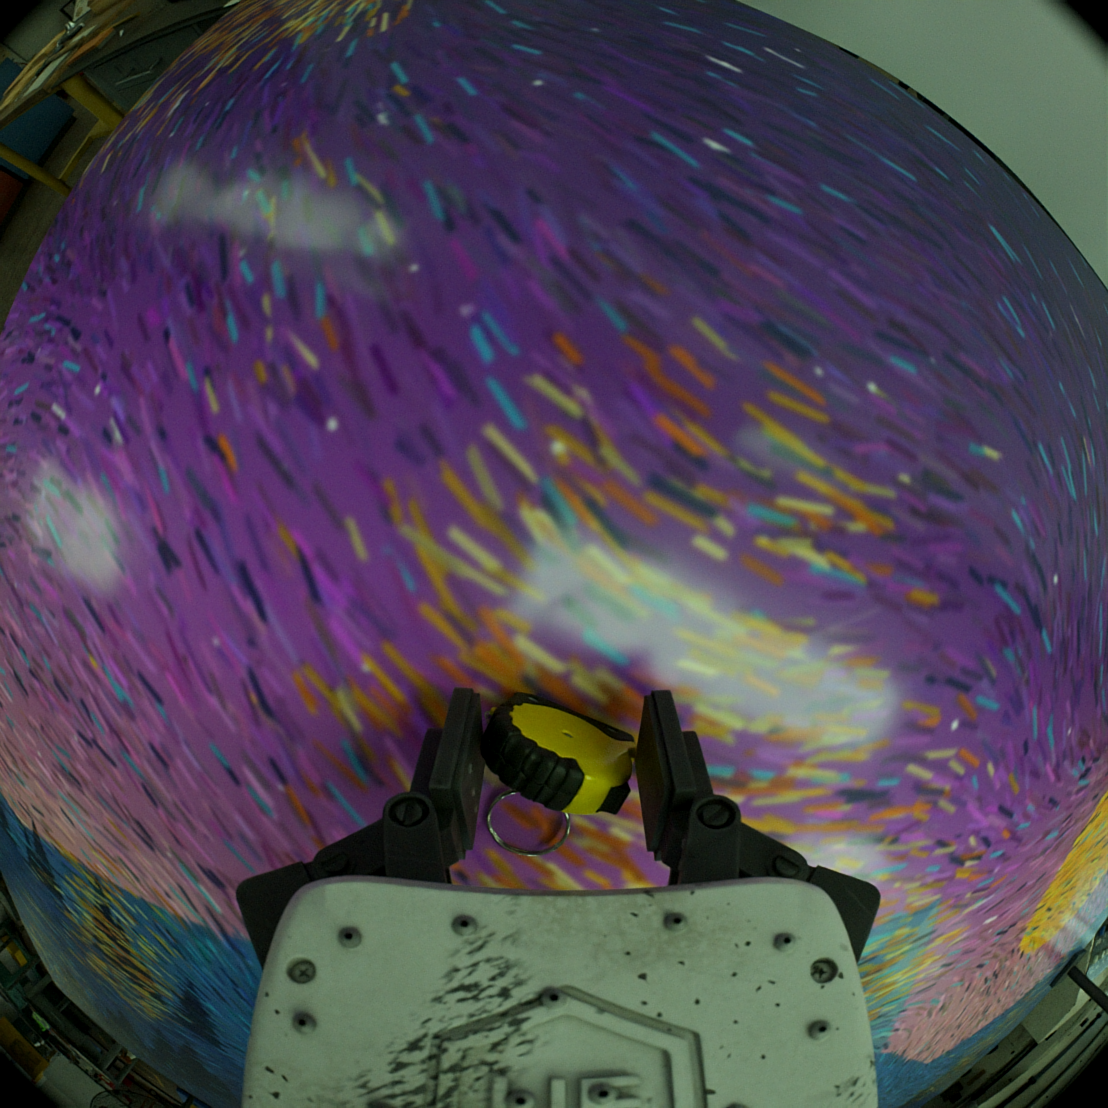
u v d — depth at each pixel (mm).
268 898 80
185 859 169
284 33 150
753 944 59
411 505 161
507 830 165
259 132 155
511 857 166
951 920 168
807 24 142
